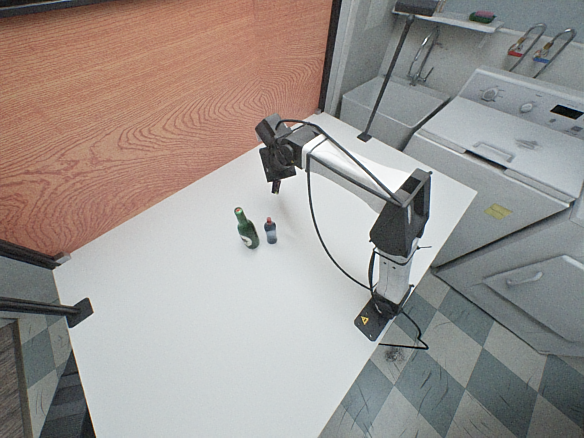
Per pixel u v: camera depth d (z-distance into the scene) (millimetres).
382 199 294
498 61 1182
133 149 630
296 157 391
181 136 711
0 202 496
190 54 580
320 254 686
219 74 671
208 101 701
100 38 446
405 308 1407
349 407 1123
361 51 1355
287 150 389
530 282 1003
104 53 463
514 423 1085
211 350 534
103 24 437
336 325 566
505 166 880
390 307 475
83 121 510
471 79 1170
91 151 559
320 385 493
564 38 987
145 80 545
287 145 382
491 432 1066
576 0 912
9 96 410
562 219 824
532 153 914
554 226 836
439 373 1205
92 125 527
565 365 1224
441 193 836
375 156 969
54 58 419
